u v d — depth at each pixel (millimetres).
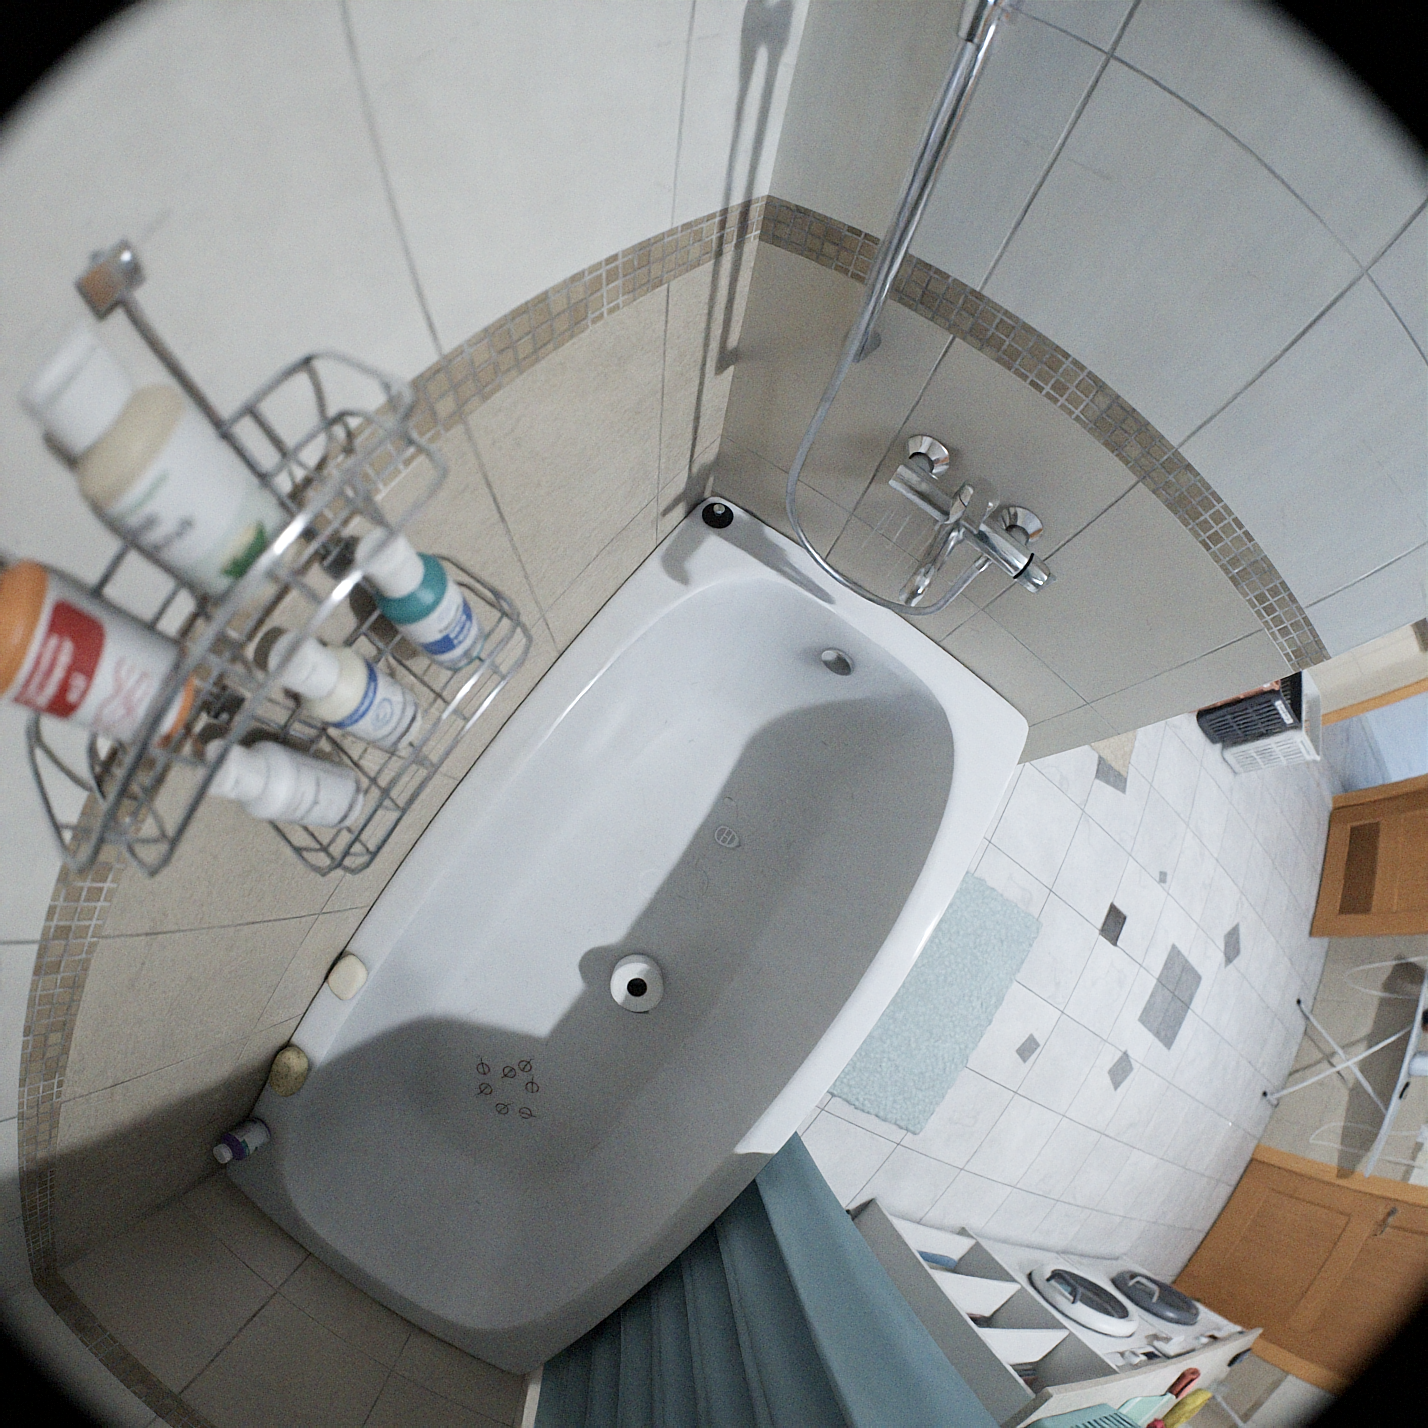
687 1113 836
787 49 180
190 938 307
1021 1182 1092
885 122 228
